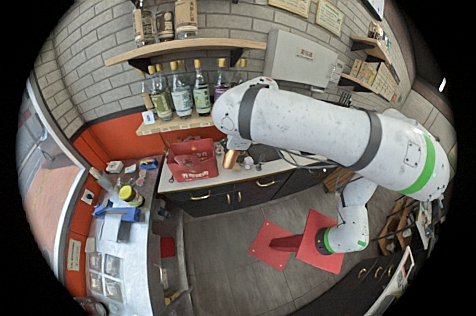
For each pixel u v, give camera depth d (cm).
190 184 63.3
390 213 103.0
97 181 45.9
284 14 35.9
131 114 56.7
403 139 6.3
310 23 39.1
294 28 42.1
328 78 58.6
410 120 9.1
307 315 32.3
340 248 27.8
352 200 33.6
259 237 110.6
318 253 37.3
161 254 74.0
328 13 31.4
